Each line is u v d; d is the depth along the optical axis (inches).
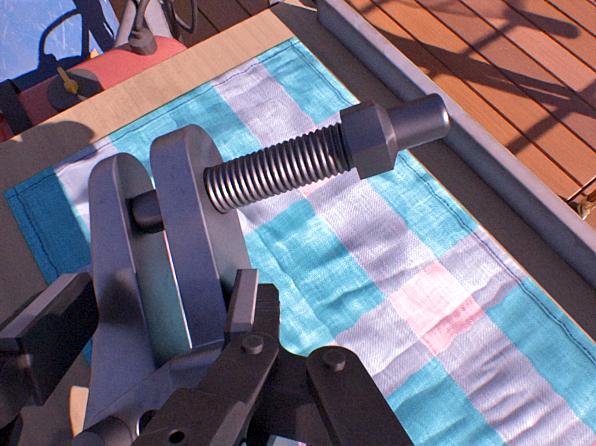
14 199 9.19
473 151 9.22
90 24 33.55
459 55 58.54
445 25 61.19
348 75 10.82
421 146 9.94
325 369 3.36
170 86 10.62
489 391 7.67
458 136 9.36
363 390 3.14
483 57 58.70
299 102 10.37
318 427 3.43
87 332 5.10
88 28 33.41
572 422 7.46
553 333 8.11
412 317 8.21
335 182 9.45
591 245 8.02
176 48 26.48
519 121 53.93
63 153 9.77
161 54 25.44
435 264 8.67
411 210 9.18
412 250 8.79
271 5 11.88
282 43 11.20
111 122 10.14
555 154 51.89
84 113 10.25
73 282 4.81
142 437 2.50
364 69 10.91
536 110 54.70
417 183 9.46
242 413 2.91
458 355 7.93
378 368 7.81
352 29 10.43
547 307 8.32
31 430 7.37
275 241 8.84
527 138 53.10
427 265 8.66
